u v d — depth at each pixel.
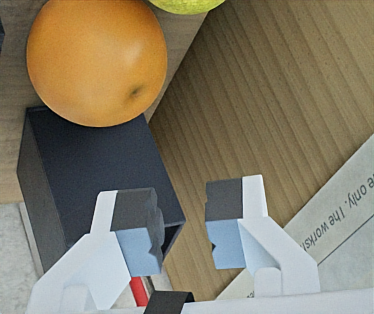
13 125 0.425
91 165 0.403
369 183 0.327
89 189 0.393
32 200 0.434
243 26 0.409
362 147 0.329
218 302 0.137
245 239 0.166
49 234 0.405
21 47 0.370
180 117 0.483
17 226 0.515
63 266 0.163
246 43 0.408
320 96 0.355
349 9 0.332
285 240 0.156
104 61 0.312
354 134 0.336
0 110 0.408
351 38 0.333
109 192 0.182
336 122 0.347
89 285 0.166
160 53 0.332
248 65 0.408
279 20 0.379
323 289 0.362
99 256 0.167
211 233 0.169
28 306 0.155
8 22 0.351
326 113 0.352
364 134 0.330
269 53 0.389
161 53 0.334
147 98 0.340
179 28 0.403
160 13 0.386
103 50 0.311
